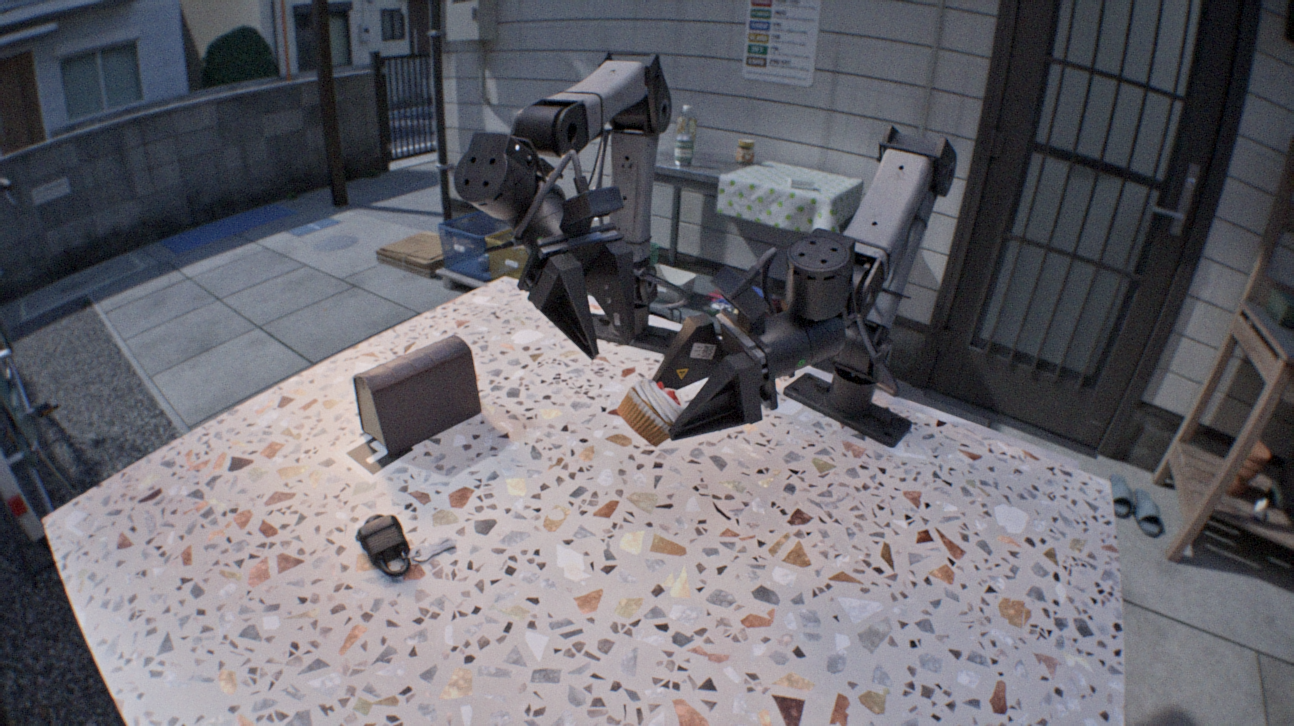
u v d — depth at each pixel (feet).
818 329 1.862
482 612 1.722
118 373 7.136
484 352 3.093
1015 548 1.984
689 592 1.835
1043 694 1.444
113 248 11.519
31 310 9.007
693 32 7.306
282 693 1.387
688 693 1.522
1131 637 4.094
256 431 2.399
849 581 1.877
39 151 8.989
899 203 2.074
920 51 5.866
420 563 1.867
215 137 12.944
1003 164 5.931
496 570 1.871
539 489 2.221
